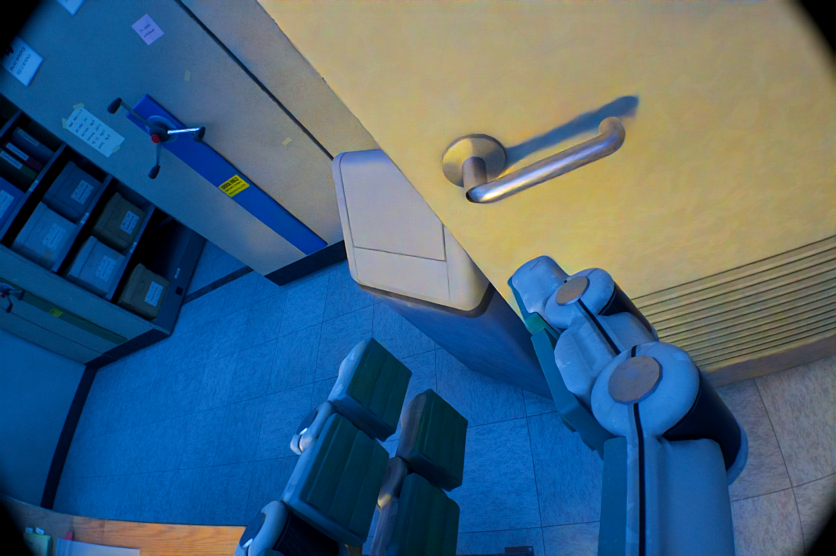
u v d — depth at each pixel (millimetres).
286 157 1566
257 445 1771
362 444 95
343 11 292
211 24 1144
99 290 2445
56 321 2604
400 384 119
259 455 1733
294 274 2188
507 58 323
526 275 101
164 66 1240
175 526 650
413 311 961
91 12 1064
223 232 1909
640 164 412
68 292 2309
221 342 2362
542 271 99
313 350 1890
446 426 123
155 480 2053
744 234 500
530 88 345
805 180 421
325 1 285
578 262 547
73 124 1384
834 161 394
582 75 334
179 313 2881
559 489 1071
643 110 360
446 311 792
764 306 653
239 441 1847
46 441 2760
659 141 387
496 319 798
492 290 756
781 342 775
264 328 2194
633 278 579
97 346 2914
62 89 1263
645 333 67
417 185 434
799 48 295
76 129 1403
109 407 2799
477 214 471
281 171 1621
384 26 302
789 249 525
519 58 323
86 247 2421
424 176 424
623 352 59
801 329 724
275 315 2199
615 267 557
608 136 320
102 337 2744
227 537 578
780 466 826
